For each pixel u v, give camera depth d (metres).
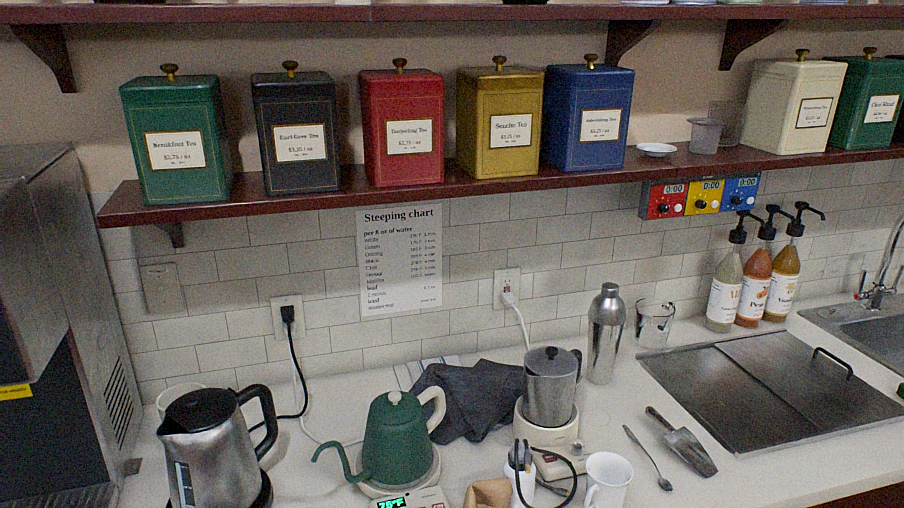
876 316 1.729
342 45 1.170
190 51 1.100
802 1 1.320
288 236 1.284
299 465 1.175
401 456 1.069
